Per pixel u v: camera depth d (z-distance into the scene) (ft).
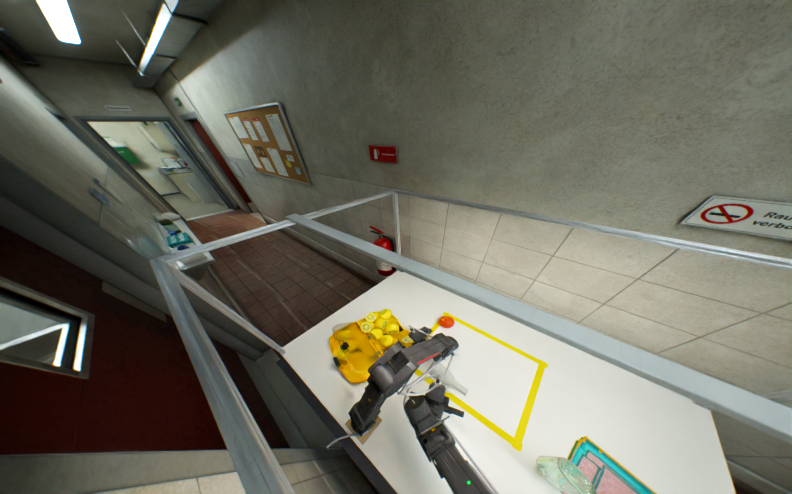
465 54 2.039
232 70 4.819
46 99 8.134
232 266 8.791
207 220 13.458
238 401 0.713
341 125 3.689
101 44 7.269
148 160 17.300
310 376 2.629
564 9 1.532
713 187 1.596
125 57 8.549
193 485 0.987
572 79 1.710
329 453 2.751
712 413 2.645
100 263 2.539
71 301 1.926
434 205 3.447
